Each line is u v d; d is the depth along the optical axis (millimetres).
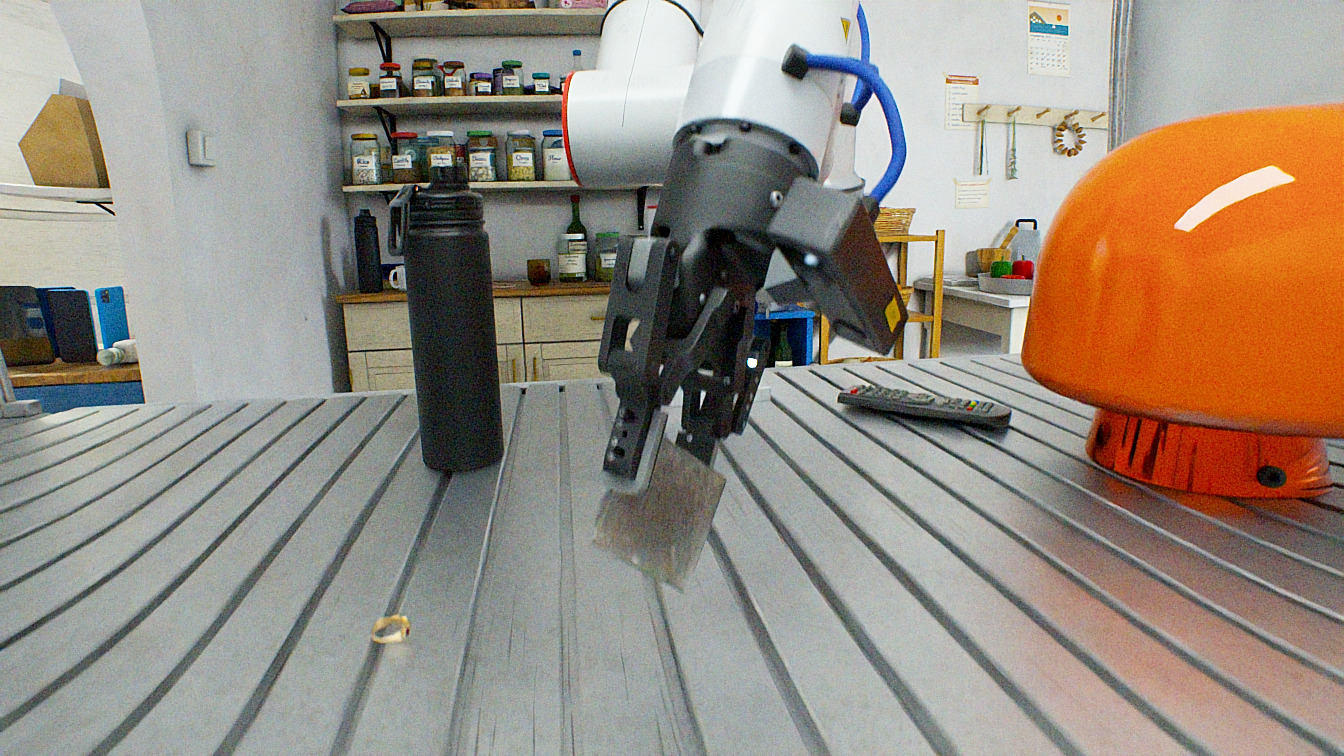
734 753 276
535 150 2500
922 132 2690
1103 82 2759
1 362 806
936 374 933
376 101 2161
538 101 2234
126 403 1363
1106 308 494
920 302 2822
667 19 493
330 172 2268
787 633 358
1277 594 379
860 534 481
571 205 2554
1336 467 558
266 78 1744
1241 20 826
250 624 366
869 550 467
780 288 319
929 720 292
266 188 1755
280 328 1828
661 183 490
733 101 325
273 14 1778
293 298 1926
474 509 524
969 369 954
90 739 289
